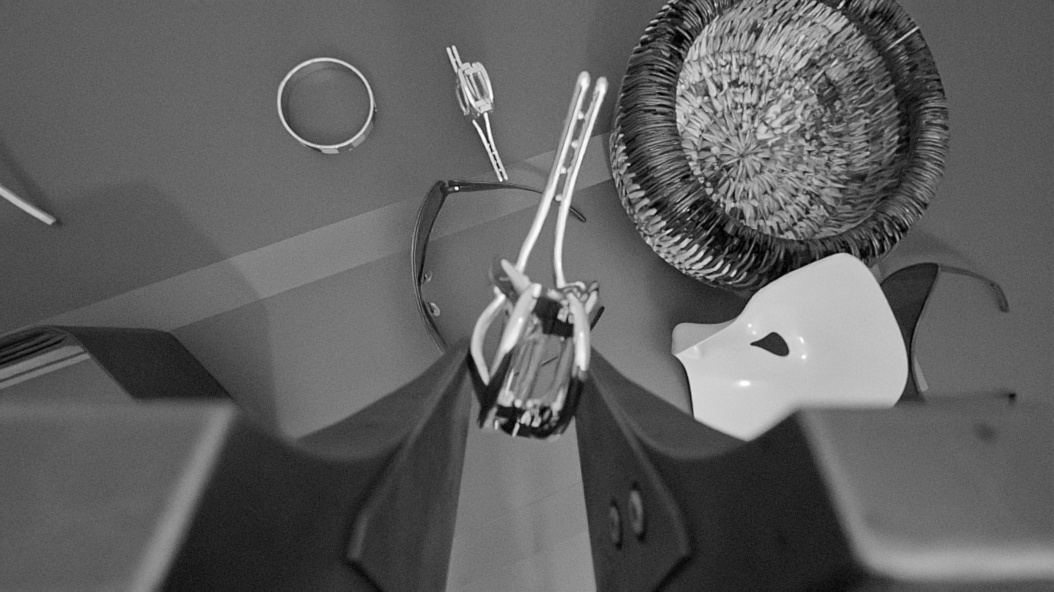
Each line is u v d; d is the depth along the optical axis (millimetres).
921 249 450
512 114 421
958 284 451
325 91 407
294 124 403
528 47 425
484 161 416
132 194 389
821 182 429
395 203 407
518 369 410
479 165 416
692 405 423
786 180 426
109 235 386
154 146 392
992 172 460
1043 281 459
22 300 378
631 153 346
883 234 343
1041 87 469
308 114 405
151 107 394
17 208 381
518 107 421
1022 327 455
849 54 402
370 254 404
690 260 361
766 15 402
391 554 70
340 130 406
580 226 421
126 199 388
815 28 401
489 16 423
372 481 63
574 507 409
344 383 397
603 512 105
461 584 397
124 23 395
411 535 81
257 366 391
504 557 402
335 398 396
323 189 403
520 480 406
